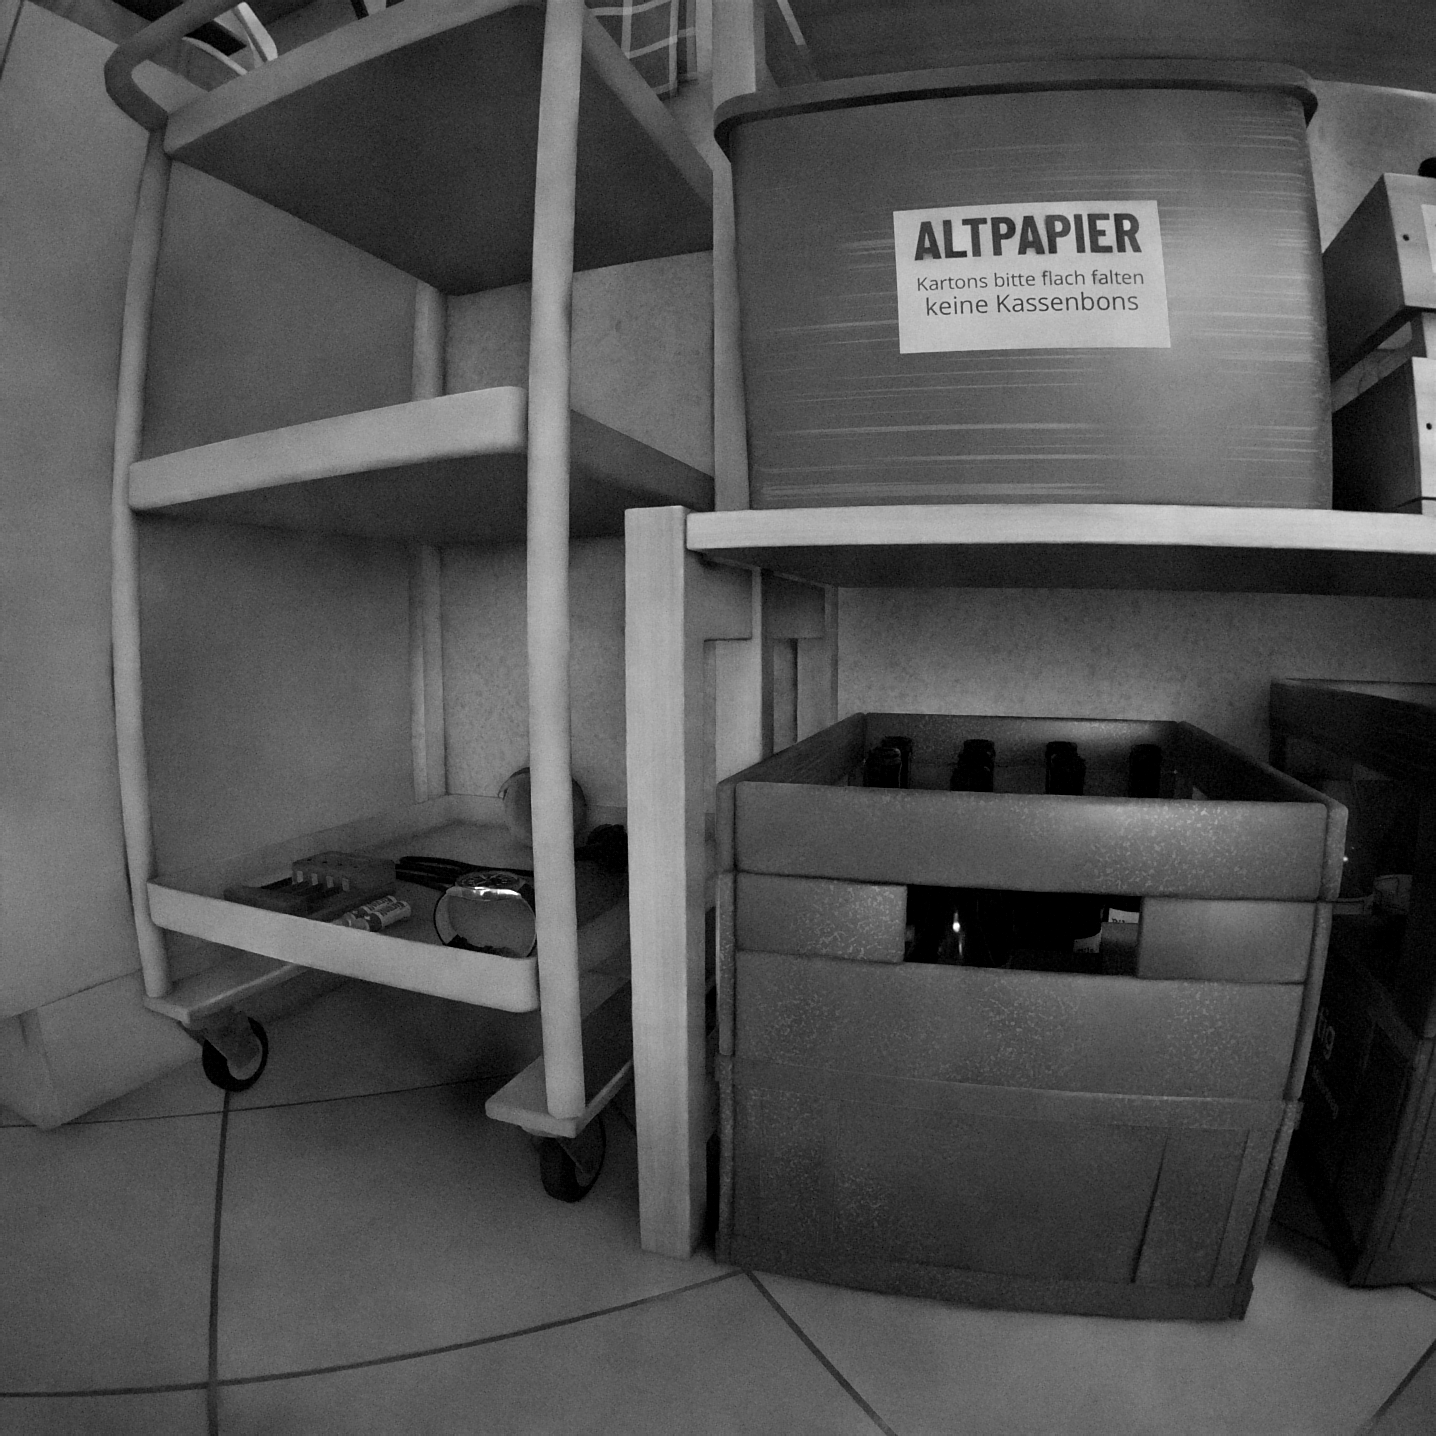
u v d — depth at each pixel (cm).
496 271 83.4
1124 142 35.5
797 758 55.5
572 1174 50.7
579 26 41.4
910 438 41.1
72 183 50.6
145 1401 30.7
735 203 42.9
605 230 75.0
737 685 57.4
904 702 81.1
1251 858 35.2
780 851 42.5
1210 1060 36.5
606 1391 36.2
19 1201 43.7
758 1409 35.1
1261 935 35.4
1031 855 38.5
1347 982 45.8
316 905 58.2
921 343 40.2
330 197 63.8
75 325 53.7
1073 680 75.9
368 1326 39.4
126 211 56.0
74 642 56.8
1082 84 35.1
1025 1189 39.9
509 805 81.0
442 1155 57.2
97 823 59.0
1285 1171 49.6
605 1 75.9
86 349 55.0
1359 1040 43.0
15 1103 53.5
